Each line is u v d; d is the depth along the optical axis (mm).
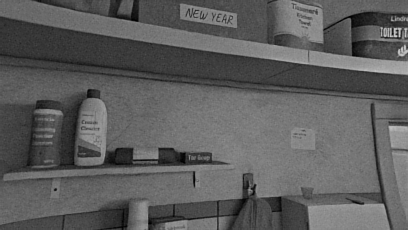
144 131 789
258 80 890
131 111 783
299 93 1018
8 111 680
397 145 1914
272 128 957
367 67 754
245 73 799
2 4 459
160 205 782
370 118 1132
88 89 695
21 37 556
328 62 707
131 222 669
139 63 709
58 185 693
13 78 691
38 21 472
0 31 535
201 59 666
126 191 754
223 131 884
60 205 694
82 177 719
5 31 533
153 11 578
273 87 953
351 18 854
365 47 828
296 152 981
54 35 536
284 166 955
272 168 936
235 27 654
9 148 672
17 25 501
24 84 697
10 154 671
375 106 1128
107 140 751
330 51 914
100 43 571
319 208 821
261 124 942
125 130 771
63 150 710
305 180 980
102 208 728
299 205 842
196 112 857
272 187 927
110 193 739
